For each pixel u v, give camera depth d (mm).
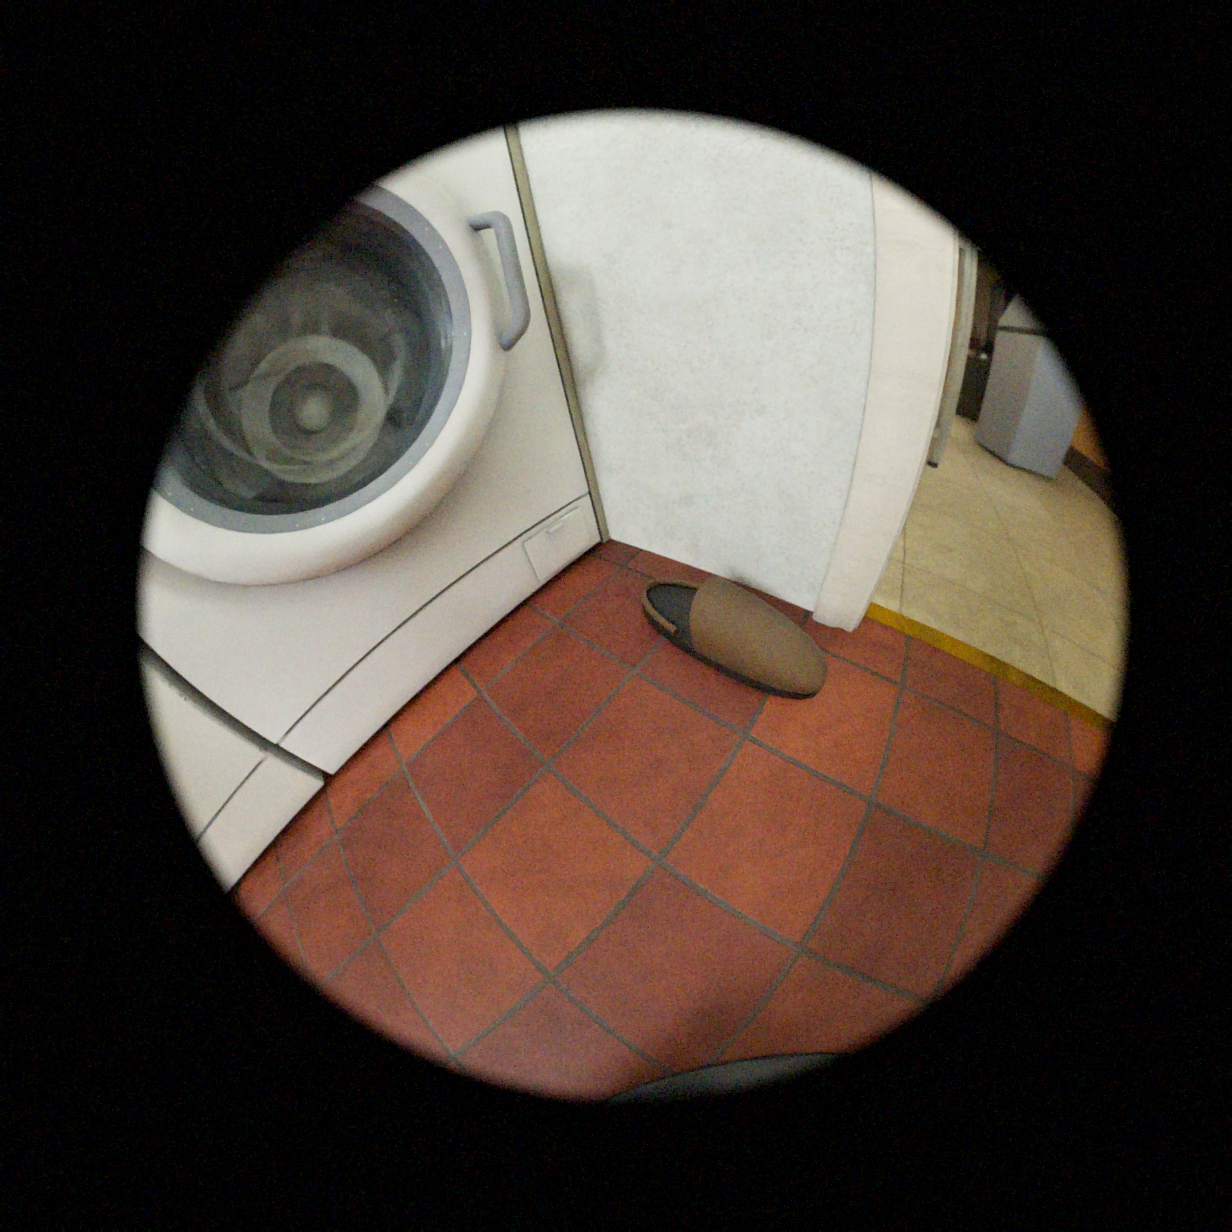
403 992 122
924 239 74
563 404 393
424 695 396
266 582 170
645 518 506
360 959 137
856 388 200
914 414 174
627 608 459
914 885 150
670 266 212
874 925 140
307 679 245
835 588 335
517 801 280
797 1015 103
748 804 249
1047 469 606
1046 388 424
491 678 403
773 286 179
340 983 107
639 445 412
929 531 482
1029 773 161
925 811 192
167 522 77
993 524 469
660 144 105
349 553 227
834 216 104
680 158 113
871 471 228
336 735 288
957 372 480
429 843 246
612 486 505
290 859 203
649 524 509
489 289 208
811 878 188
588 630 440
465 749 329
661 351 293
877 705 285
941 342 121
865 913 150
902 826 192
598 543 599
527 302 215
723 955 157
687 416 336
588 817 263
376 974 129
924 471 689
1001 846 132
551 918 195
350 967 126
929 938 110
